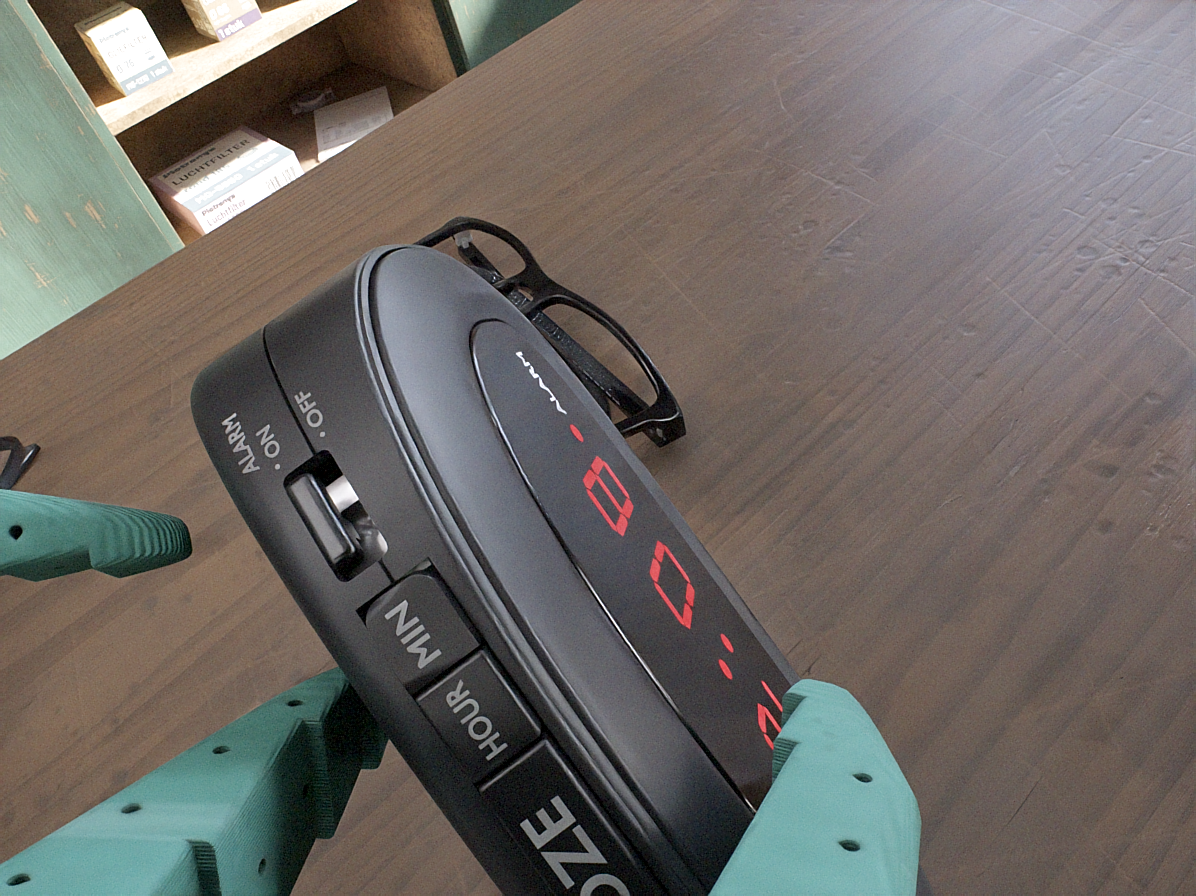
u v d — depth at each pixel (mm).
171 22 1642
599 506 122
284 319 111
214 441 100
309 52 1962
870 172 331
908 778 191
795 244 313
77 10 1667
